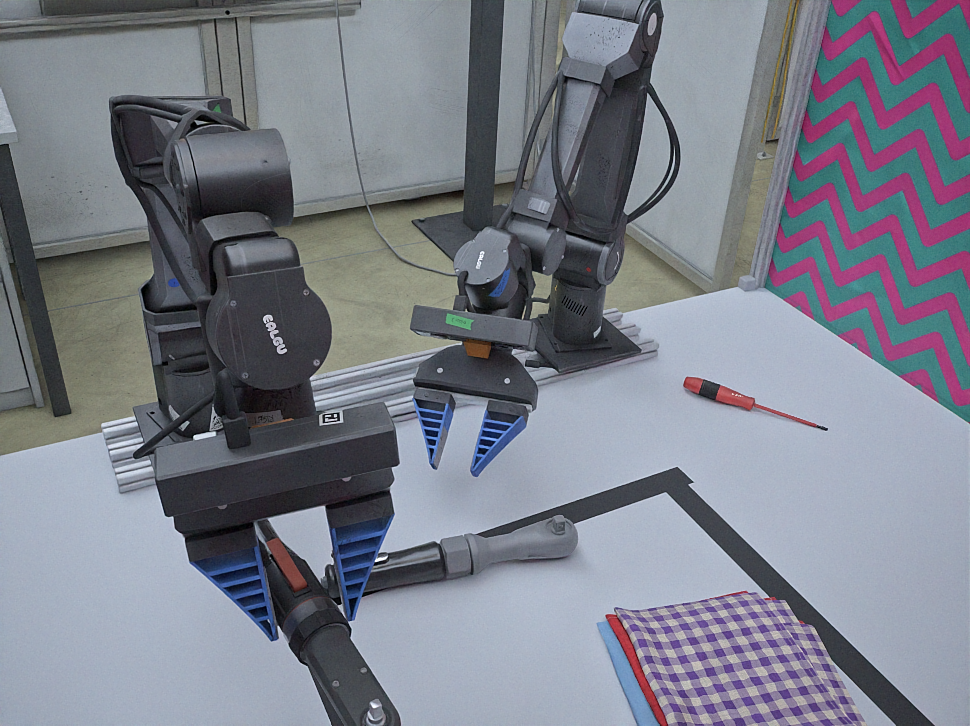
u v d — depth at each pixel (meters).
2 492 1.005
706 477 1.083
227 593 0.570
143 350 2.667
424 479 1.056
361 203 3.402
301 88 3.104
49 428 2.353
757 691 0.822
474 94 3.150
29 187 2.858
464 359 0.992
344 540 0.583
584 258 1.183
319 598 0.590
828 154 1.309
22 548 0.939
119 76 2.822
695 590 0.936
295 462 0.498
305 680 0.824
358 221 3.445
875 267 1.278
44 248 2.953
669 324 1.370
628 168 1.118
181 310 0.957
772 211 1.402
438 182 3.525
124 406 2.444
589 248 1.180
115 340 2.703
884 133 1.219
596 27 1.041
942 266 1.184
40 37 2.672
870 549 0.997
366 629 0.875
